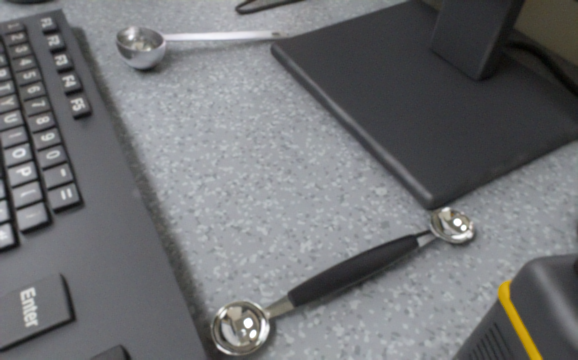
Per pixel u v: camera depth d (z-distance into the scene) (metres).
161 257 0.269
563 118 0.373
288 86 0.413
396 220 0.319
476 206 0.330
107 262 0.268
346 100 0.381
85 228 0.283
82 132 0.336
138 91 0.401
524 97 0.389
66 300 0.249
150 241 0.276
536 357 0.162
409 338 0.265
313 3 0.508
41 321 0.242
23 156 0.315
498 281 0.291
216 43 0.453
